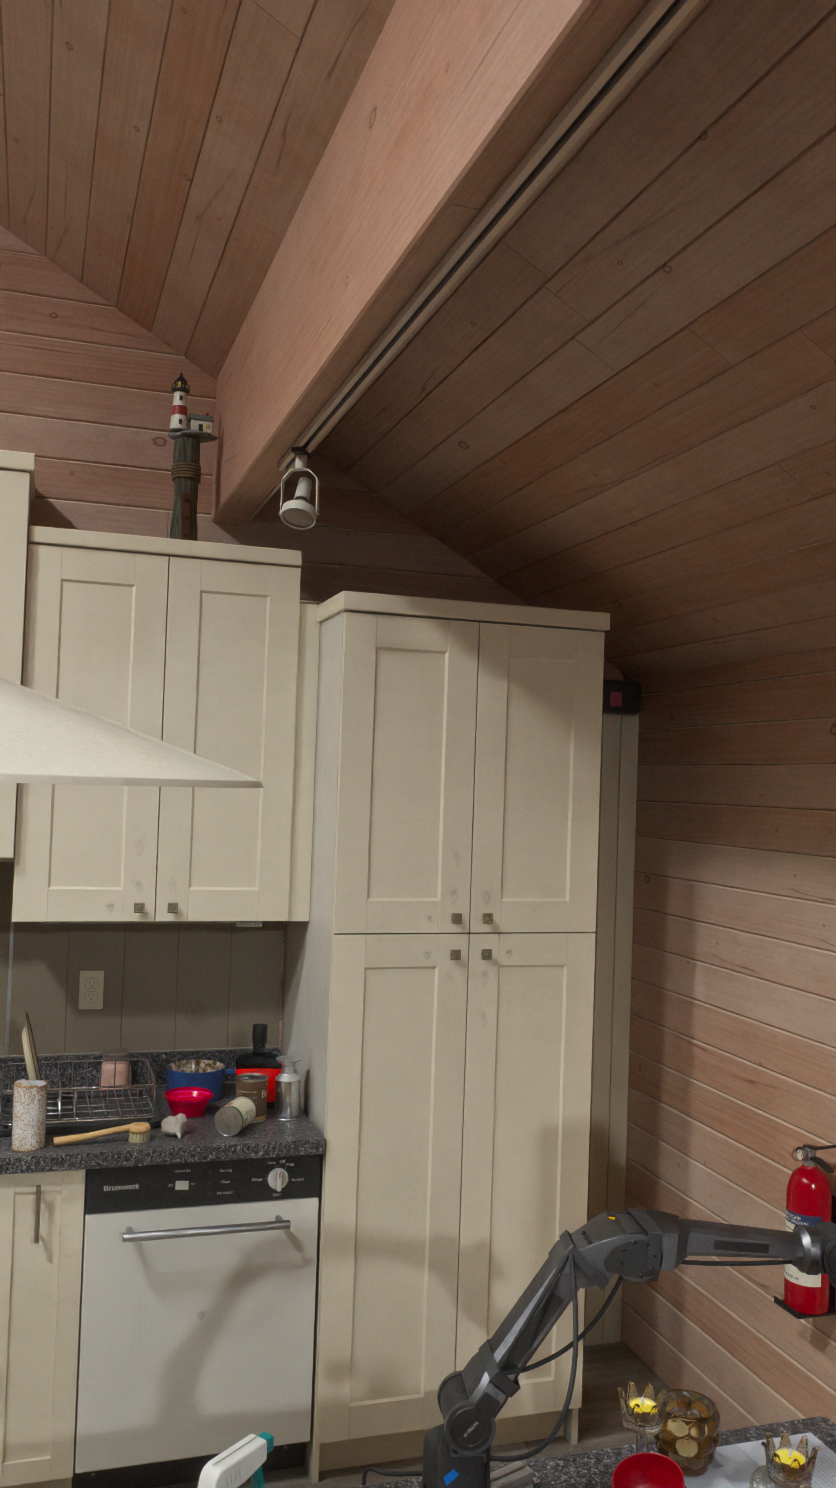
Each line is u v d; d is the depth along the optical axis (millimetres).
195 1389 3054
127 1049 3588
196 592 3331
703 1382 3527
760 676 3396
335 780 3207
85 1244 2977
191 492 3437
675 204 1951
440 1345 3233
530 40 1331
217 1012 3672
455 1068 3258
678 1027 3742
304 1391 3140
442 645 3265
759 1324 3276
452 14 1602
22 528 3164
